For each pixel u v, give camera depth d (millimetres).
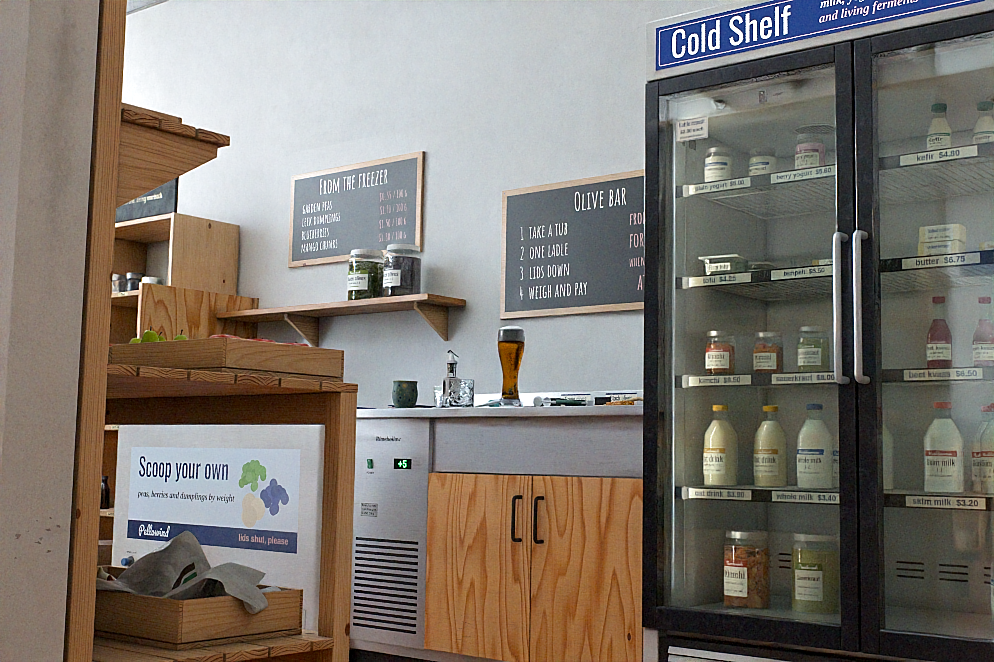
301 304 5512
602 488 3635
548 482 3760
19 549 1842
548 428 3781
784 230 3972
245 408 2587
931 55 3145
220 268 5711
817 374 3250
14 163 1885
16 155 1884
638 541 3541
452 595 3956
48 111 1917
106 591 2293
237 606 2259
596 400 3935
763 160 3351
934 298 3159
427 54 5167
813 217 3913
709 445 3499
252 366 2251
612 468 3621
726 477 3331
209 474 4660
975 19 2983
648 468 3439
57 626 1883
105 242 2001
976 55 3014
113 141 2022
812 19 3260
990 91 3245
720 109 3517
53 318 1905
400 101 5241
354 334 5282
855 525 3051
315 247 5460
